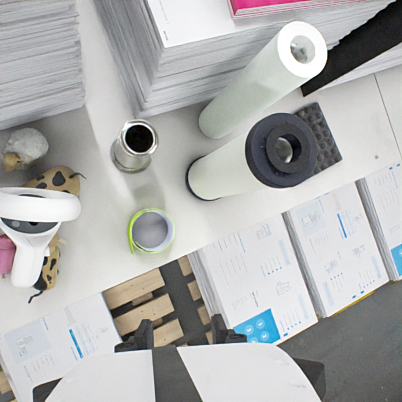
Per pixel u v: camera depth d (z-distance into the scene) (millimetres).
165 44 303
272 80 341
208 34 316
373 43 470
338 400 1635
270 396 105
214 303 1189
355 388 1667
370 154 656
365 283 1314
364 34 477
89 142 500
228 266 1138
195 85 445
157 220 525
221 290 1127
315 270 1249
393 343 1750
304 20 361
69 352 1048
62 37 301
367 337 1702
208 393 106
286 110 604
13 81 347
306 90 604
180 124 543
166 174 533
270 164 314
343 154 636
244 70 385
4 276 443
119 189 510
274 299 1184
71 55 337
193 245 541
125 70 476
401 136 681
